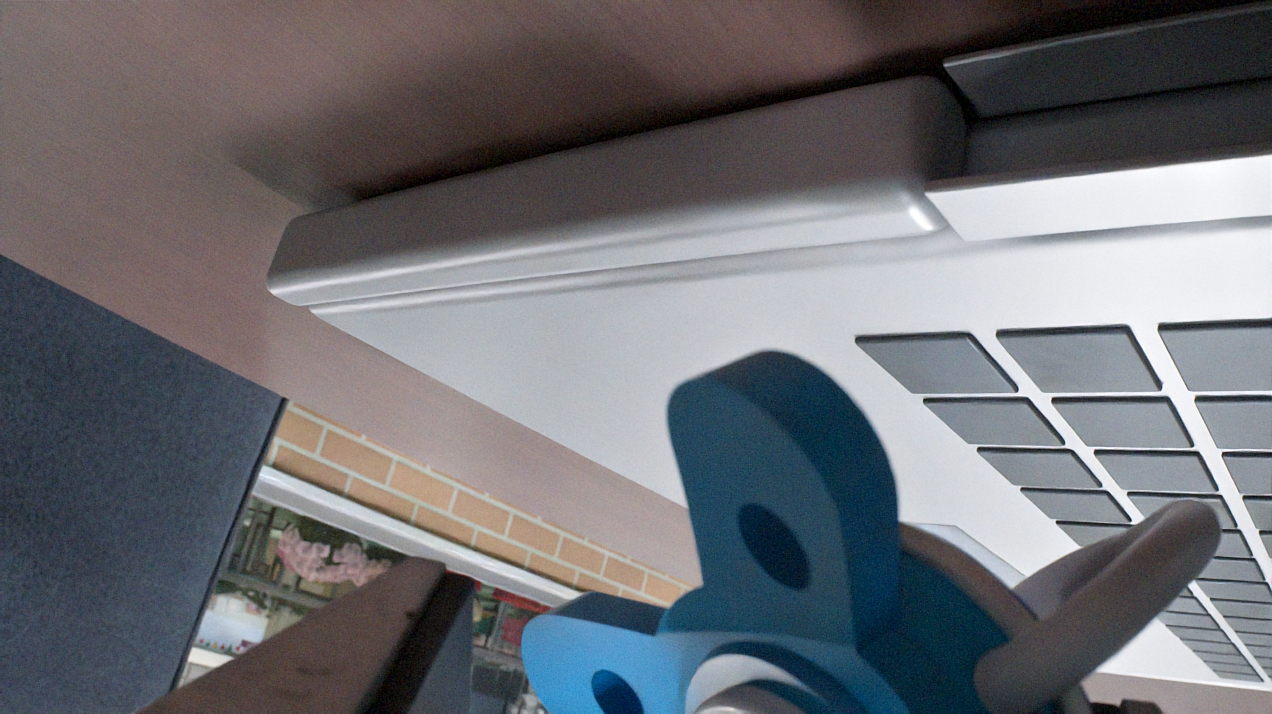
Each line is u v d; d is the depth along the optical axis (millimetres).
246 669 50
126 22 126
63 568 635
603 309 133
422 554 2222
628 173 113
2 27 134
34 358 611
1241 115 77
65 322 626
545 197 122
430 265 135
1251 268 81
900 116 91
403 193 146
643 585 2787
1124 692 551
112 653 677
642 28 103
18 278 595
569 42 108
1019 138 91
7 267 587
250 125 147
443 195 138
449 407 287
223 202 180
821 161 95
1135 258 85
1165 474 133
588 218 115
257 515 7693
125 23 126
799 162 97
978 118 101
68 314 627
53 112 160
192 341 298
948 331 111
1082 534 174
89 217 210
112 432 659
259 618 28457
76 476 639
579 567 2579
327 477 1985
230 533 771
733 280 114
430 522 2195
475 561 2283
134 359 670
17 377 603
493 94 122
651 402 167
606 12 101
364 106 133
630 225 110
